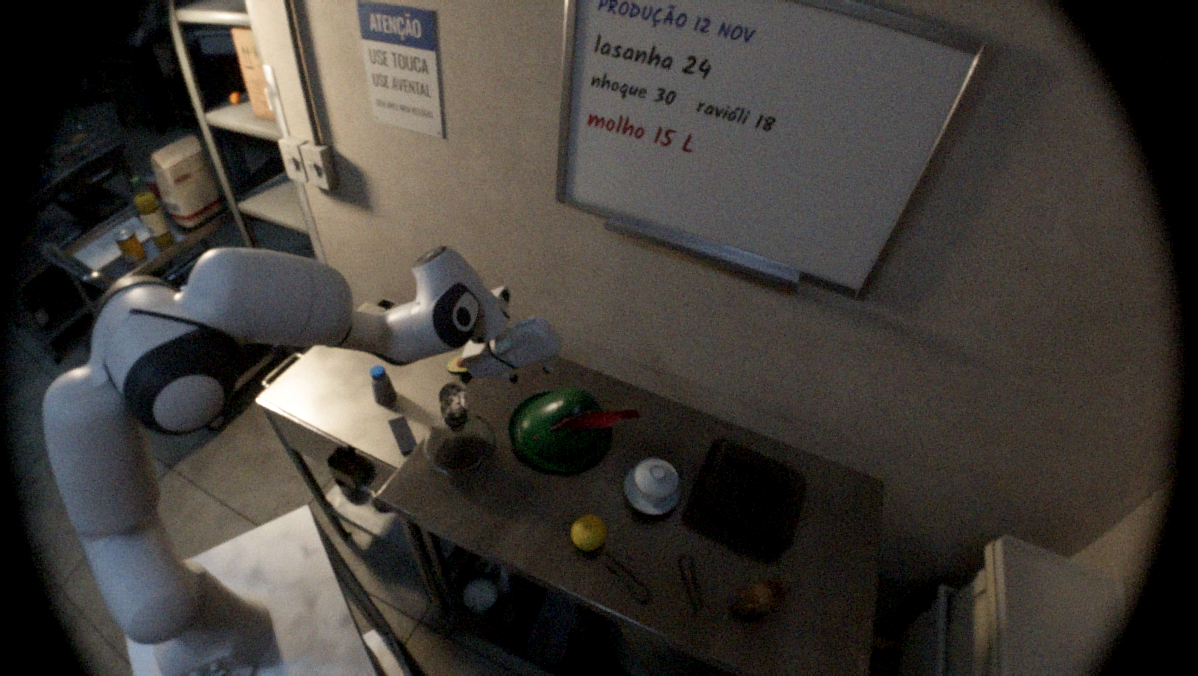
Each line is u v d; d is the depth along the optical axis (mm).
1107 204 728
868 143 839
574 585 982
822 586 1020
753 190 978
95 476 469
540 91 1027
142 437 518
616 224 1097
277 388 1366
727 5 788
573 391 1144
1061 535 1202
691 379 1387
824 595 1007
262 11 1141
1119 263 772
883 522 1448
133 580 543
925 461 1242
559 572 996
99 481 475
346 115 1263
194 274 510
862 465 1338
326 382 1397
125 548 567
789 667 907
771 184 956
